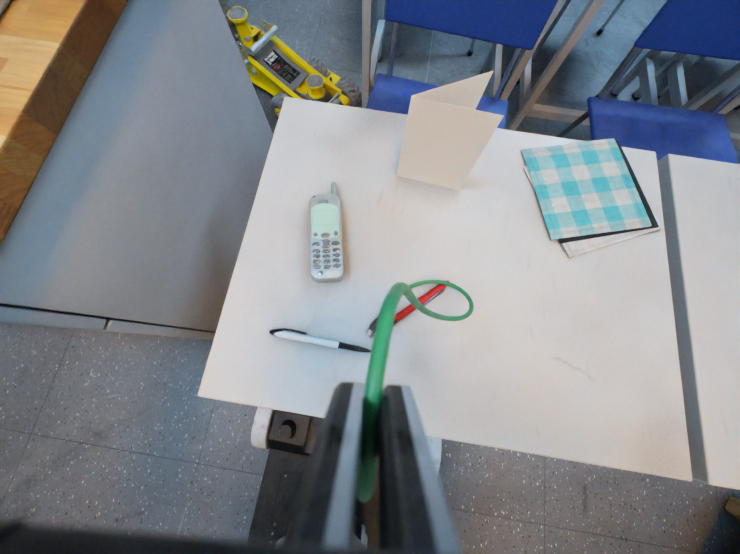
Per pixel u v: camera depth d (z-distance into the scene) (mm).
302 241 429
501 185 460
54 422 1023
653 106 875
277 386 377
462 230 439
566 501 993
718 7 662
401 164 430
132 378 1065
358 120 486
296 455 862
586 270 426
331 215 415
